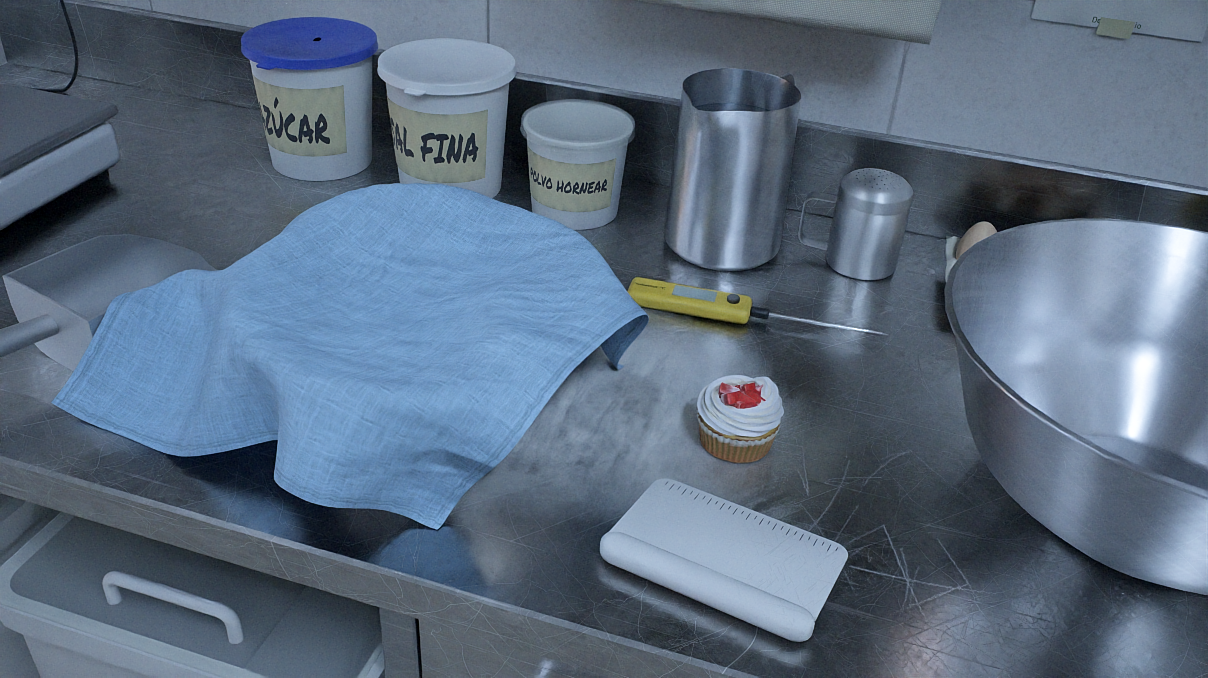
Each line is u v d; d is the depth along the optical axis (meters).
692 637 0.666
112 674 0.936
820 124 1.114
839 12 0.975
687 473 0.795
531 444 0.812
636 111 1.164
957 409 0.879
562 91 1.179
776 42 1.096
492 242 0.870
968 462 0.822
